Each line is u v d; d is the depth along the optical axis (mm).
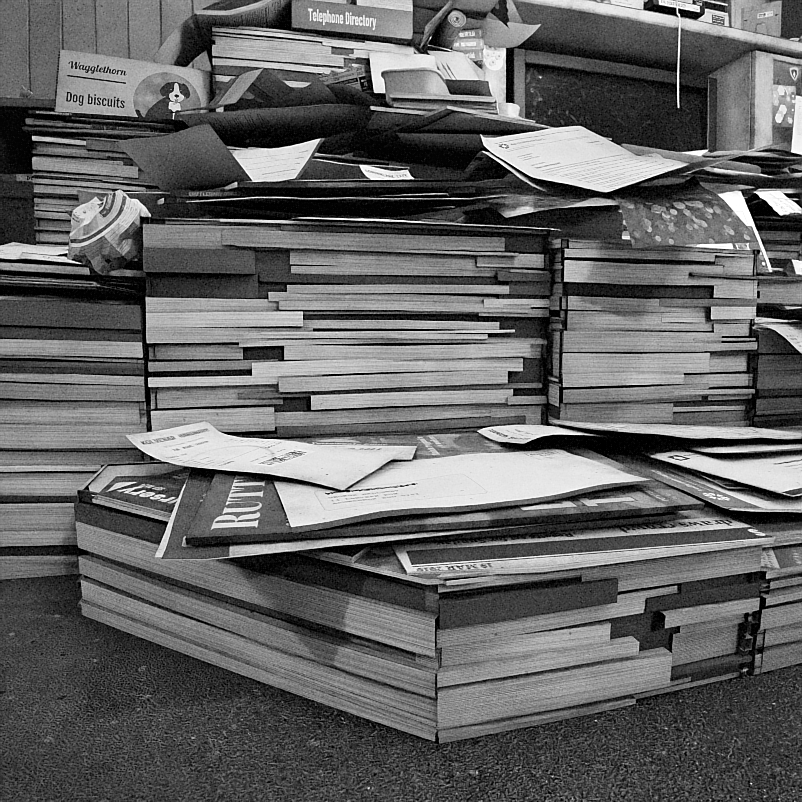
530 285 539
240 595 325
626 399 552
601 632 295
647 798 236
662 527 324
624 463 447
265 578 314
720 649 319
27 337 445
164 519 344
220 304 479
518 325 548
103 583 394
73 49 1695
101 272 479
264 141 976
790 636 327
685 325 567
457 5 1287
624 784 245
